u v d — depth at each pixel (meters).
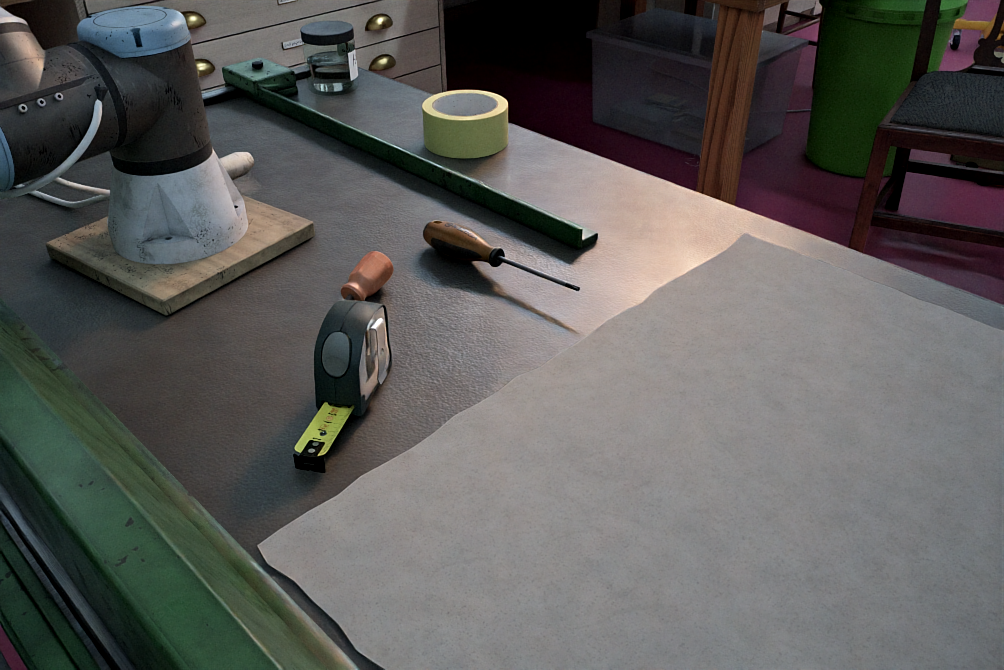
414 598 0.526
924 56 2.382
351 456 0.631
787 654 0.492
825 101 2.847
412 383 0.700
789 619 0.511
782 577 0.536
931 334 0.745
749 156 3.053
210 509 0.590
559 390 0.688
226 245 0.844
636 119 3.238
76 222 0.933
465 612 0.517
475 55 4.006
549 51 4.044
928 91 2.269
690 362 0.716
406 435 0.649
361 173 1.027
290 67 2.487
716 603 0.521
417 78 2.824
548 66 3.869
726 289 0.807
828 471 0.611
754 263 0.845
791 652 0.493
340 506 0.588
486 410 0.669
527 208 0.901
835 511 0.580
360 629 0.508
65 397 0.593
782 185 2.861
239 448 0.639
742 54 2.139
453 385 0.697
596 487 0.600
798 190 2.829
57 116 0.688
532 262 0.855
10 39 0.673
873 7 2.577
